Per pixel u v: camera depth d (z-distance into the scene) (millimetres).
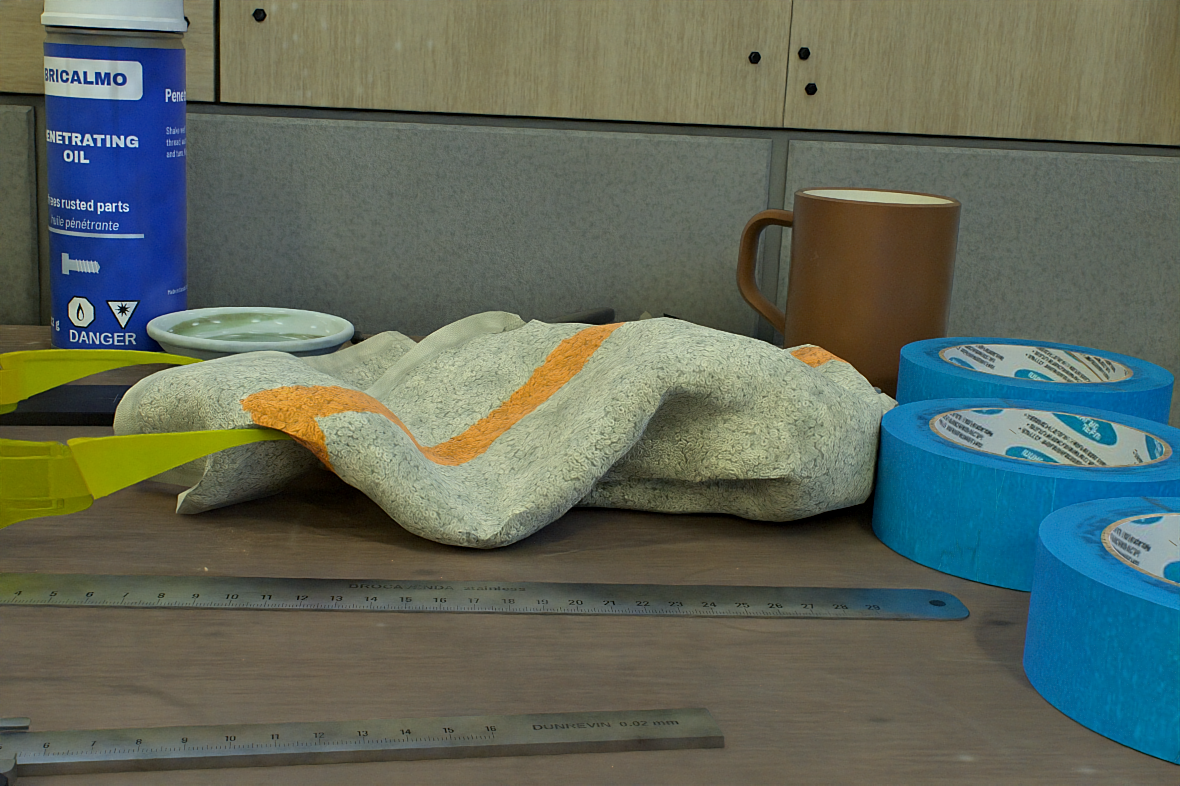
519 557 494
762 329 889
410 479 488
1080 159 887
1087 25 869
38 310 835
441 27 825
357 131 832
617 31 837
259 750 346
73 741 346
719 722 381
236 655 406
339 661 405
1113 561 398
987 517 487
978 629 452
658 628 440
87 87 713
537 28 832
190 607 436
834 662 422
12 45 801
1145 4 871
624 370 511
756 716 385
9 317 833
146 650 406
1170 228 903
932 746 373
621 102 846
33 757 338
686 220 866
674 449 518
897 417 545
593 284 867
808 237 747
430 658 410
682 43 843
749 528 537
